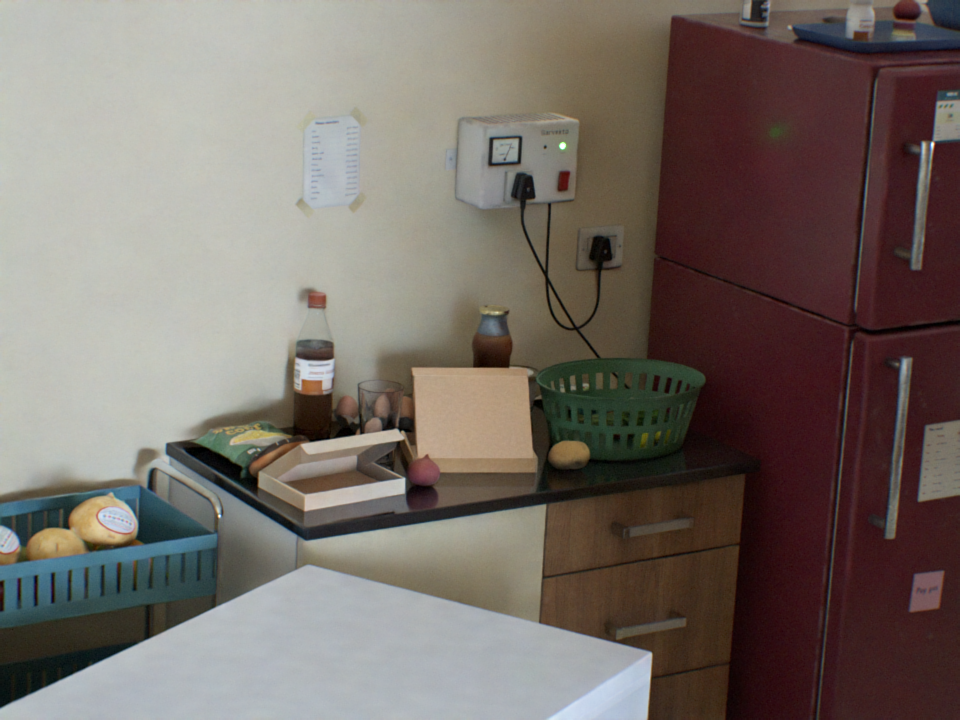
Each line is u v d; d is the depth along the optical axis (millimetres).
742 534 5228
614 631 4946
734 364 5194
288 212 4966
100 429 4866
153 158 4786
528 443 4884
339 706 3823
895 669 5105
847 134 4847
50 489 4842
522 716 3823
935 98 4792
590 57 5248
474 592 4786
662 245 5350
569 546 4878
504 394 4910
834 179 4890
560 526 4855
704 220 5227
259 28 4836
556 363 5393
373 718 3787
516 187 5088
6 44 4578
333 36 4923
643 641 5033
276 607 4190
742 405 5186
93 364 4825
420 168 5099
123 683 3861
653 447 4988
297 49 4889
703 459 5017
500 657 4038
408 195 5100
